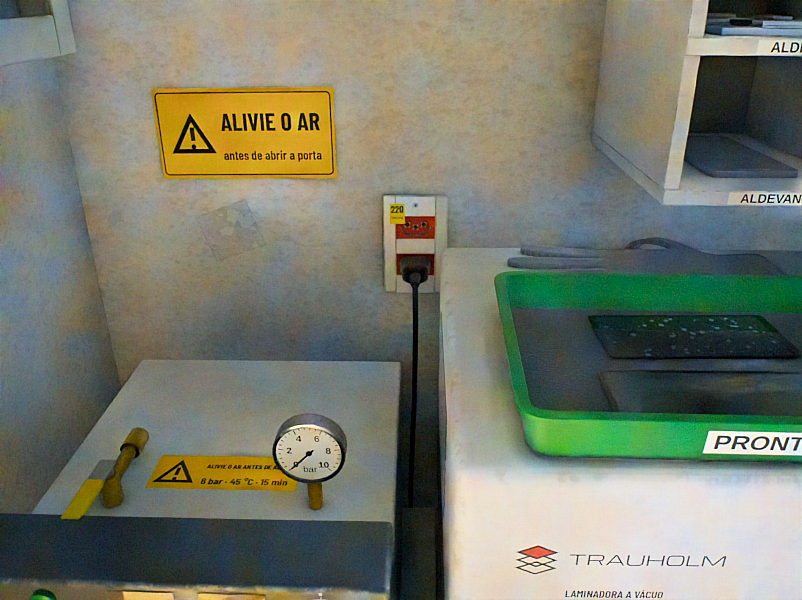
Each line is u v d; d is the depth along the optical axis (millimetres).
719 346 484
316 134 747
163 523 480
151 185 781
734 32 493
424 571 821
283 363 762
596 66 712
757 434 364
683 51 482
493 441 401
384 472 588
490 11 692
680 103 495
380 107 737
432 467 944
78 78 732
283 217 794
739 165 570
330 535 469
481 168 762
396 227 783
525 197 775
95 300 827
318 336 860
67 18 535
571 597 410
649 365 464
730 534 385
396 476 587
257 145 754
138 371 747
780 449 369
